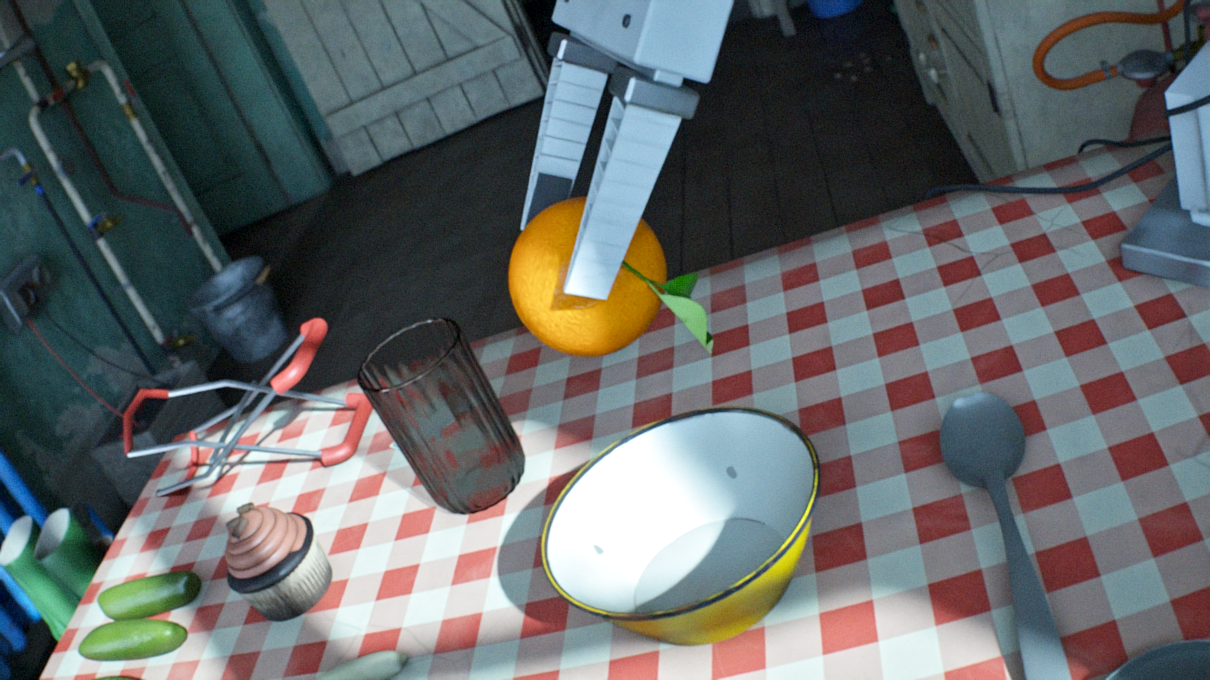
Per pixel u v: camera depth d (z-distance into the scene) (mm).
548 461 623
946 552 438
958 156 2327
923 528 456
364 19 3816
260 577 569
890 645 410
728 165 2788
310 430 779
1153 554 381
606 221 459
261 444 793
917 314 593
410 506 641
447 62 3889
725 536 501
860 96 2831
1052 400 485
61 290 2550
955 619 405
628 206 457
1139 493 411
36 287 2384
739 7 4020
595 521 502
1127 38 1388
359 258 3345
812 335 620
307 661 551
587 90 534
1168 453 421
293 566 573
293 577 578
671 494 516
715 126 3057
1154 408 447
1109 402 465
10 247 2391
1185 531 381
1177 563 371
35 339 2407
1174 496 399
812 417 557
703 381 627
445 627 533
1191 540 376
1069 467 444
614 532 505
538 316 506
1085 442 452
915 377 548
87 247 2697
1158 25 1368
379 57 3893
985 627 395
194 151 4088
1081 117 1466
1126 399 461
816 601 448
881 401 544
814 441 540
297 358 685
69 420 2454
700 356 651
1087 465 440
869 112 2720
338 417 778
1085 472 437
